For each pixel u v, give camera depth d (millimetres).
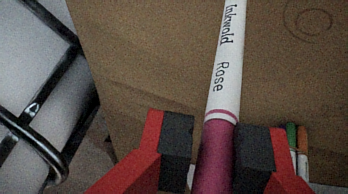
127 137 541
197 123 450
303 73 332
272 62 335
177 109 443
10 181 517
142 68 408
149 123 92
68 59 657
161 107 451
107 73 438
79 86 689
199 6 318
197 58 366
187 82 398
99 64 433
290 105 369
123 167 78
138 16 352
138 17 353
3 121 512
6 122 514
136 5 342
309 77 333
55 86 637
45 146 544
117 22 368
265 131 93
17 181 526
